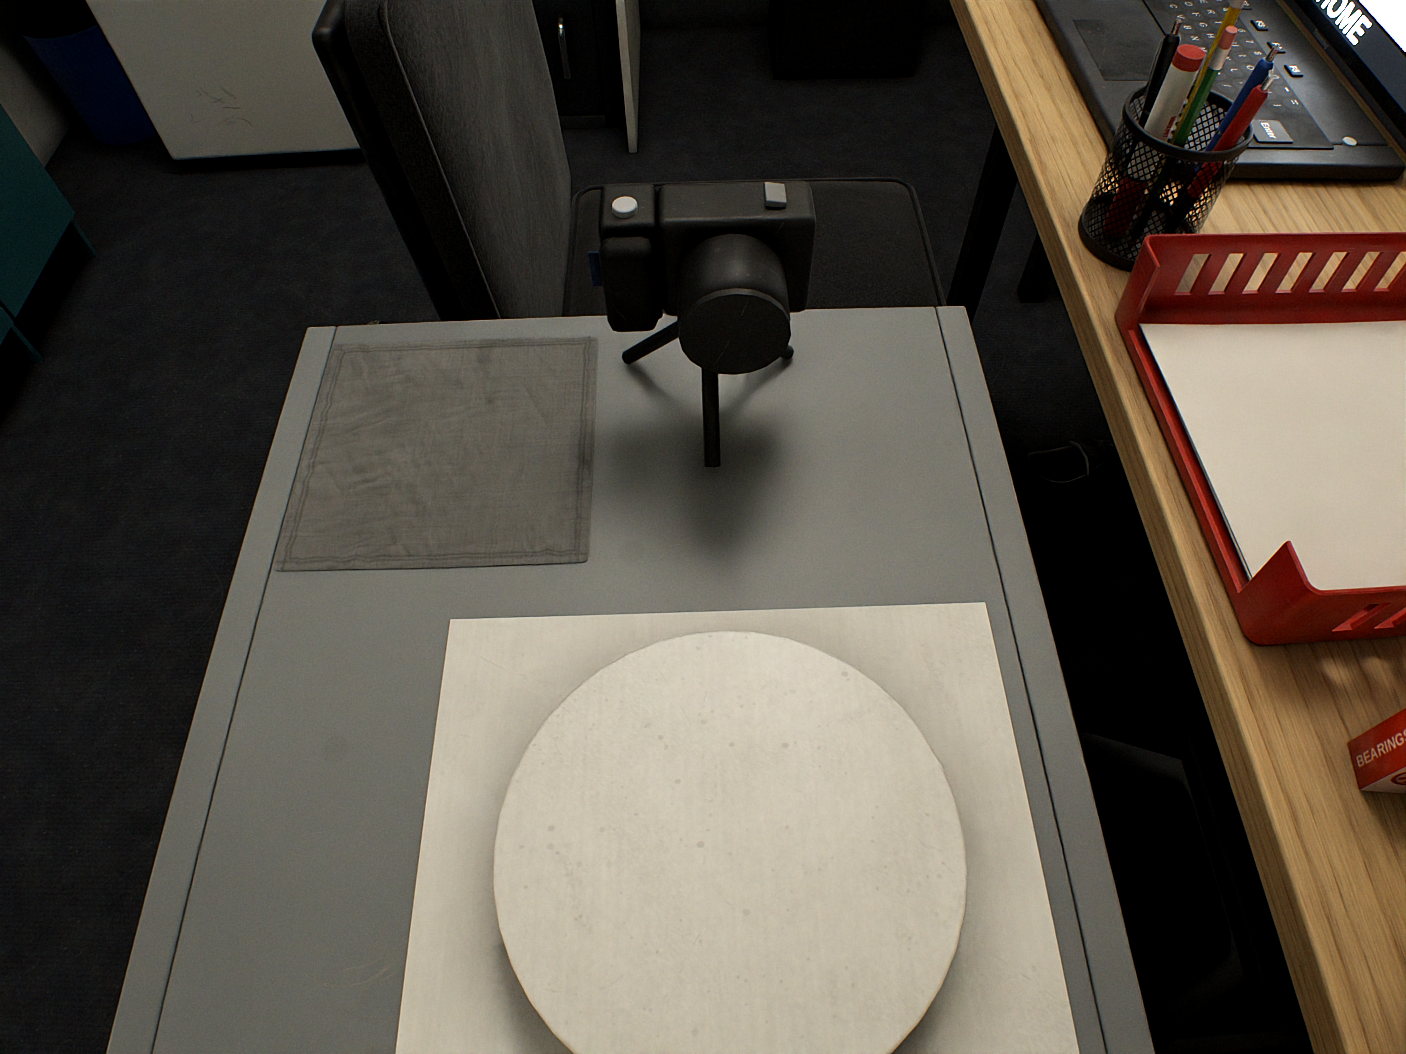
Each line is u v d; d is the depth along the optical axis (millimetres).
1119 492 1359
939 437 559
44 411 1521
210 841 428
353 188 1843
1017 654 478
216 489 1422
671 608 496
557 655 480
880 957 362
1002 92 737
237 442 1474
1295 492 499
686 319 436
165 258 1736
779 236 452
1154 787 919
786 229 448
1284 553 417
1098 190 600
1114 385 559
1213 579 478
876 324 613
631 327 481
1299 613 418
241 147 1826
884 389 581
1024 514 1359
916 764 406
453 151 607
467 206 640
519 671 475
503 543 519
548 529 524
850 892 376
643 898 376
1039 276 1573
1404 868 393
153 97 1720
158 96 1719
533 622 491
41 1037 991
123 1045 378
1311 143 666
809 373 589
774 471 546
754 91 2015
